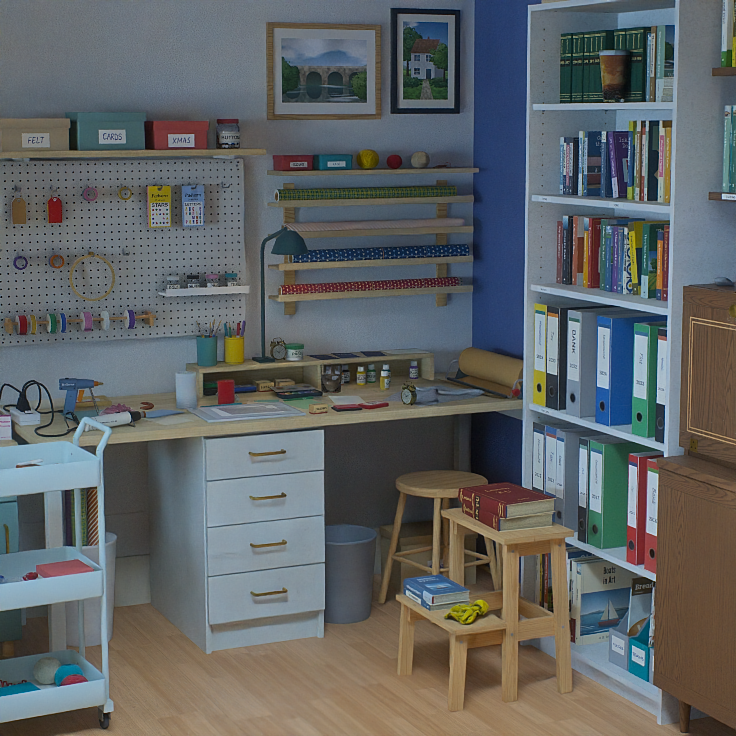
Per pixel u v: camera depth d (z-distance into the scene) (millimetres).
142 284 5673
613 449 4922
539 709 4806
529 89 5115
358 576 5596
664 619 4548
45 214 5502
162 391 5796
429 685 5011
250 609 5328
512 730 4643
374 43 5936
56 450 4742
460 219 6079
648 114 5094
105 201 5580
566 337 5110
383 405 5486
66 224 5536
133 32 5579
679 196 4461
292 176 5887
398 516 5756
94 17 5518
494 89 5995
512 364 5712
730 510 4243
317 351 6020
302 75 5840
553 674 5107
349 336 6065
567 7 4919
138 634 5511
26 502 5648
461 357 6024
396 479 5744
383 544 6120
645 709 4800
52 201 5464
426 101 6052
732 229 4548
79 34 5505
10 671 4764
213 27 5692
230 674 5114
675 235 4473
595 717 4741
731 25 4392
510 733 4620
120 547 5810
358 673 5120
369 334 6097
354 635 5495
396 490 6233
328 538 5785
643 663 4817
